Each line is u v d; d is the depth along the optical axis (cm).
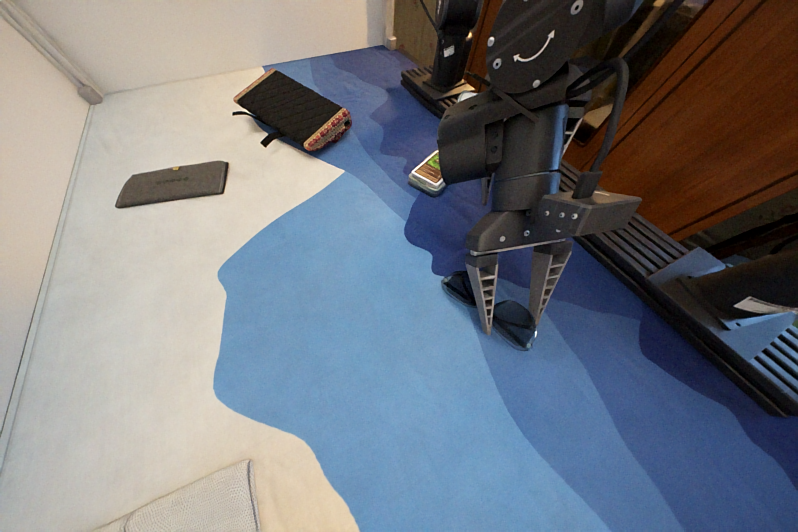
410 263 33.1
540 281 24.9
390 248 34.3
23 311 28.0
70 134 45.2
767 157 62.1
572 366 26.4
